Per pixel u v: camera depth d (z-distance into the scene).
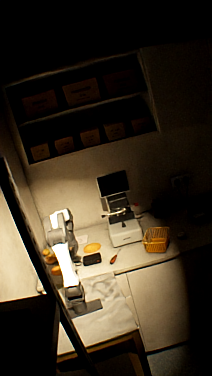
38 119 1.451
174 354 1.722
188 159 1.895
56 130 1.745
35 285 1.458
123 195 1.597
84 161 1.848
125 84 1.441
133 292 1.507
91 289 1.300
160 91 1.409
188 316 1.621
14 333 0.600
